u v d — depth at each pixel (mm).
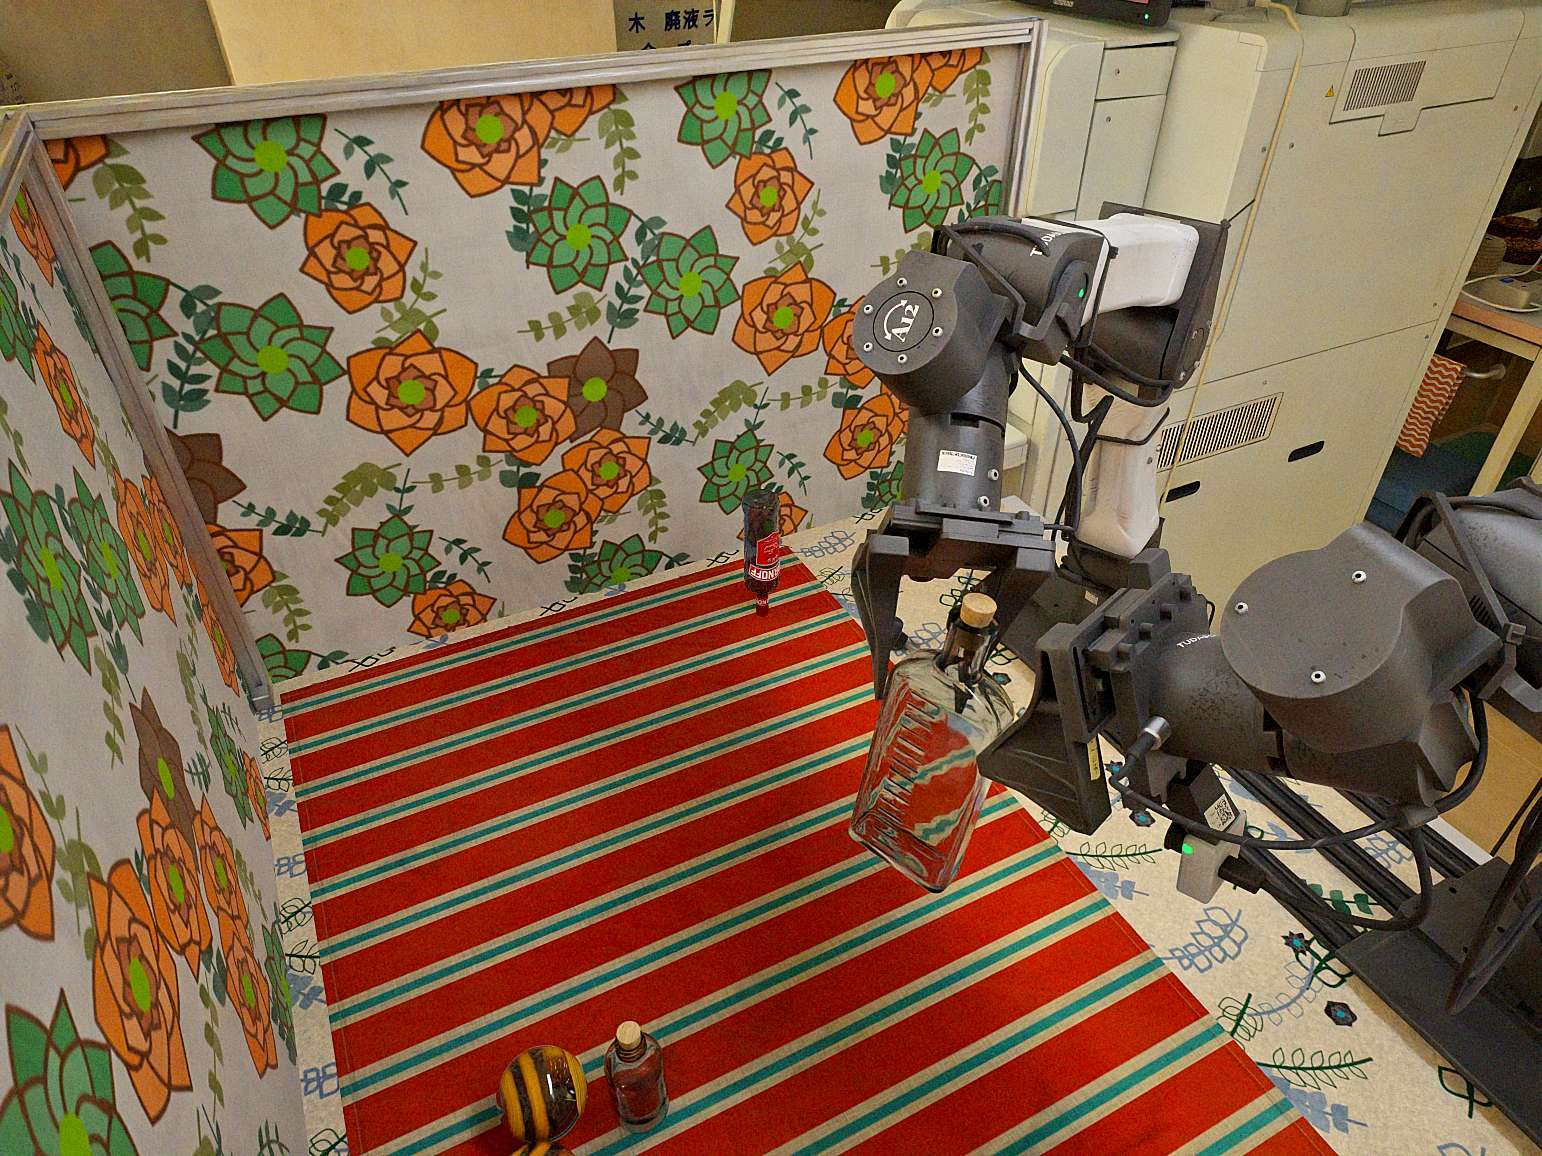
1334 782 392
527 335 964
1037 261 544
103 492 667
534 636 1103
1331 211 1507
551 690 1033
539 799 916
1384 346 1768
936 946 792
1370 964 750
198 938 569
